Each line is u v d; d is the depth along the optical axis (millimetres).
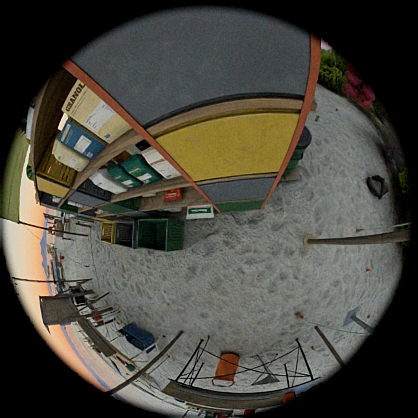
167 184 577
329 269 747
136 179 584
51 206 683
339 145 887
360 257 576
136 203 1019
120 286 1475
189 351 934
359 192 712
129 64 65
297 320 717
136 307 1308
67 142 198
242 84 128
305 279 830
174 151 319
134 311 1304
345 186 819
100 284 1677
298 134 215
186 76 116
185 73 109
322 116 1022
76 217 1411
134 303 1332
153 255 1384
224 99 173
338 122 893
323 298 680
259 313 889
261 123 213
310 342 509
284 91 120
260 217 1115
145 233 1238
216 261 1152
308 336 567
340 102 837
